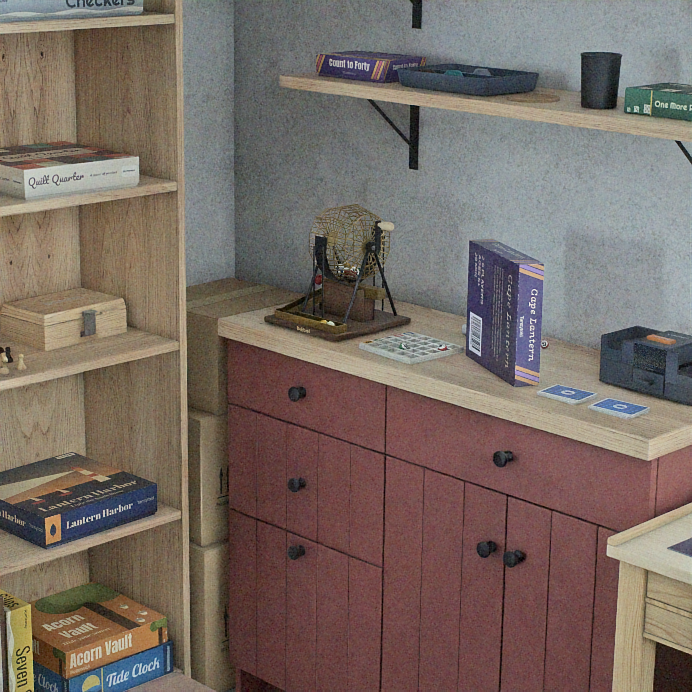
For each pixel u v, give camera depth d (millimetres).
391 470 3311
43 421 3803
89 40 3622
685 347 3053
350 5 3719
